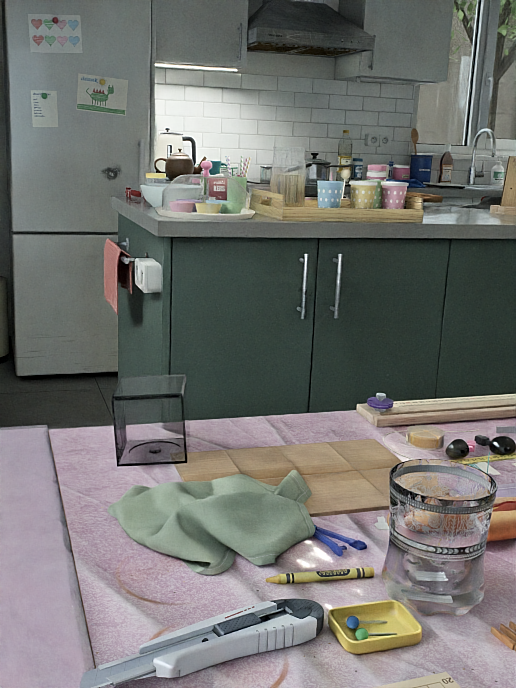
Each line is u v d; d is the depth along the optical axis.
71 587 0.649
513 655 0.584
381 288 2.211
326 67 4.445
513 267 2.320
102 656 0.564
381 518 0.784
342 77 4.366
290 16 3.951
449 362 2.331
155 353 2.151
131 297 2.497
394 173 4.507
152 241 2.138
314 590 0.658
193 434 0.996
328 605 0.638
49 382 3.742
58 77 3.427
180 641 0.563
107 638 0.584
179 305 2.052
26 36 3.354
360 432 1.027
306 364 2.197
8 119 3.415
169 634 0.562
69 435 0.975
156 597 0.639
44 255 3.582
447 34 4.247
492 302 2.326
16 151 3.447
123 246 2.616
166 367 2.081
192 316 2.069
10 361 4.058
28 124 3.436
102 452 0.927
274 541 0.700
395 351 2.270
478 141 4.928
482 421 1.089
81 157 3.531
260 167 4.109
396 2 4.125
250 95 4.351
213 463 0.898
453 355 2.330
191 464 0.893
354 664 0.567
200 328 2.083
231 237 2.056
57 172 3.516
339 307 2.186
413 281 2.235
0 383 3.696
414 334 2.275
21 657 0.559
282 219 2.080
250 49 4.215
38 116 3.440
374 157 4.645
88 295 3.681
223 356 2.120
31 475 0.858
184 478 0.855
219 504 0.713
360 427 1.045
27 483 0.837
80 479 0.852
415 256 2.218
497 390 2.404
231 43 3.929
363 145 4.608
